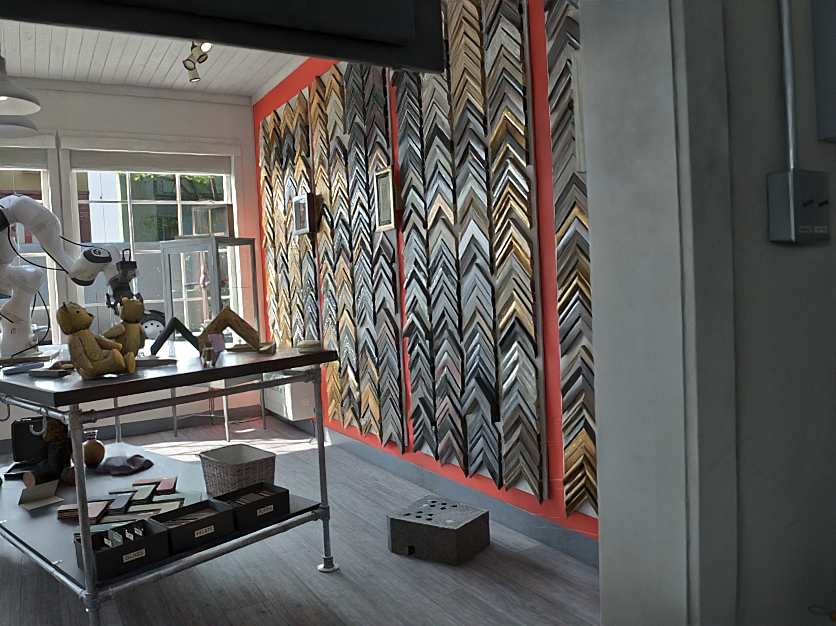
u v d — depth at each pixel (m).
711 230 0.869
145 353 2.760
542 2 2.459
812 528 1.059
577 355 2.393
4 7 0.742
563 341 2.457
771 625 1.003
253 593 2.352
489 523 2.926
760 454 0.972
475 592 2.284
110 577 1.932
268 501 2.368
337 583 2.406
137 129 5.050
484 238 2.821
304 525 3.012
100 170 4.939
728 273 0.890
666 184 0.872
